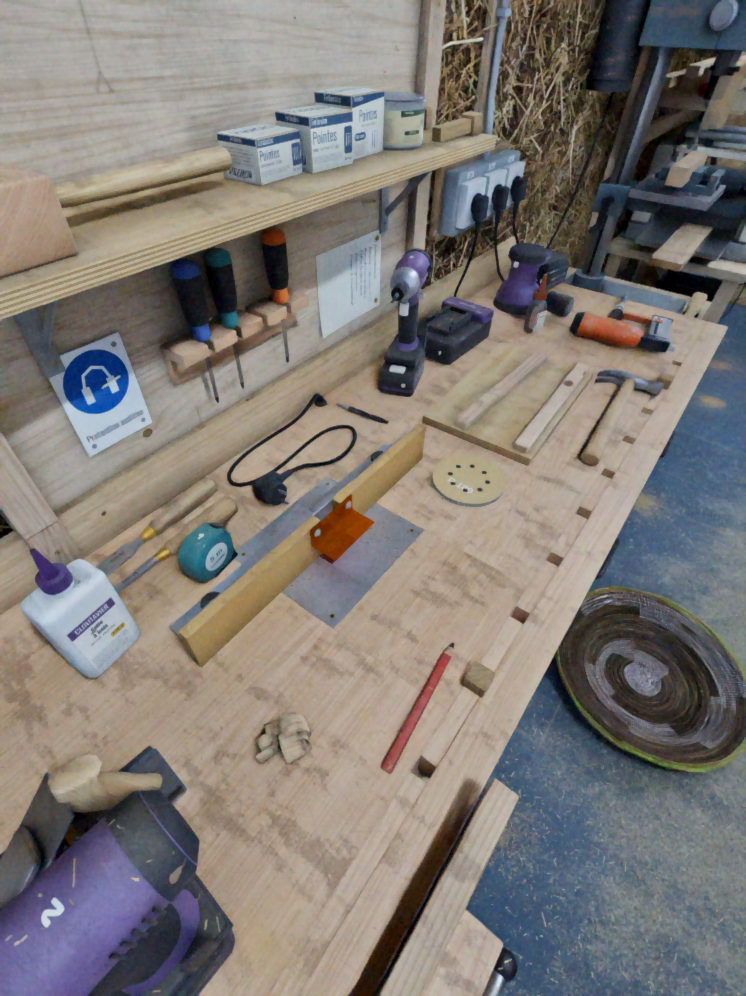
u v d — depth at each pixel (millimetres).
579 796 1291
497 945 428
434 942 393
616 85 1336
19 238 375
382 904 447
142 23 497
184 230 462
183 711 565
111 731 548
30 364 554
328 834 483
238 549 732
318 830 486
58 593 502
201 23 540
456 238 1295
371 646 625
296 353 906
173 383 719
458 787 514
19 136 460
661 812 1267
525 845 1214
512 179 1184
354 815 495
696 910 1131
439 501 807
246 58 596
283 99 659
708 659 1513
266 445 903
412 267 866
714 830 1241
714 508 2037
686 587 1758
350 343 1007
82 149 504
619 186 1455
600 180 1999
